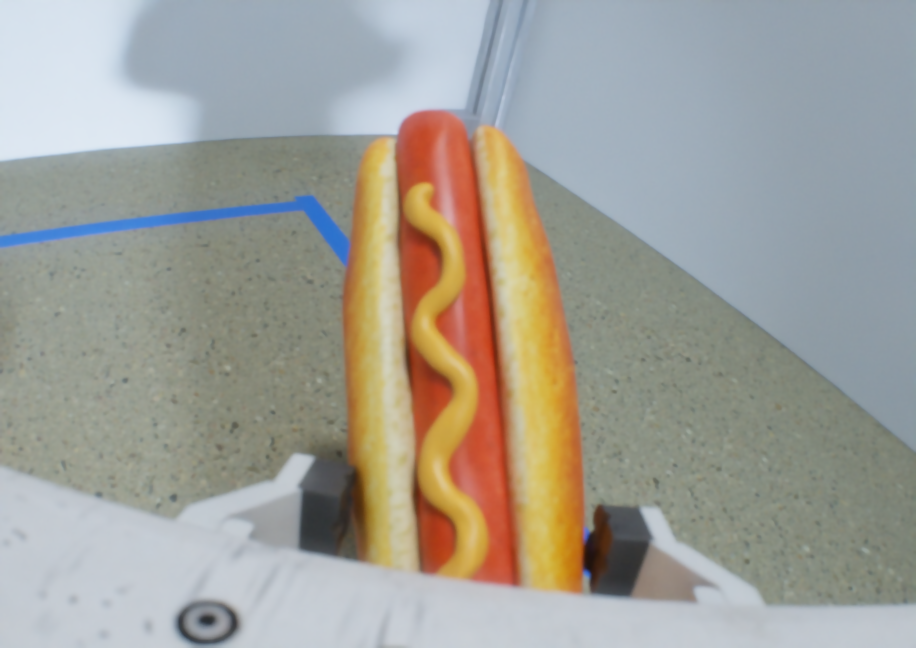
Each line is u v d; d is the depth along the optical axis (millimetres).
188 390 291
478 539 110
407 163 140
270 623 65
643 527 119
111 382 281
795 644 71
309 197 504
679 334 446
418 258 132
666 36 506
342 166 577
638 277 512
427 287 130
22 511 72
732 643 71
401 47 625
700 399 381
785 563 275
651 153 552
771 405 393
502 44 648
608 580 116
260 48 540
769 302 475
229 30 512
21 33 402
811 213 428
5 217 381
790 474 335
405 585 77
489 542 114
